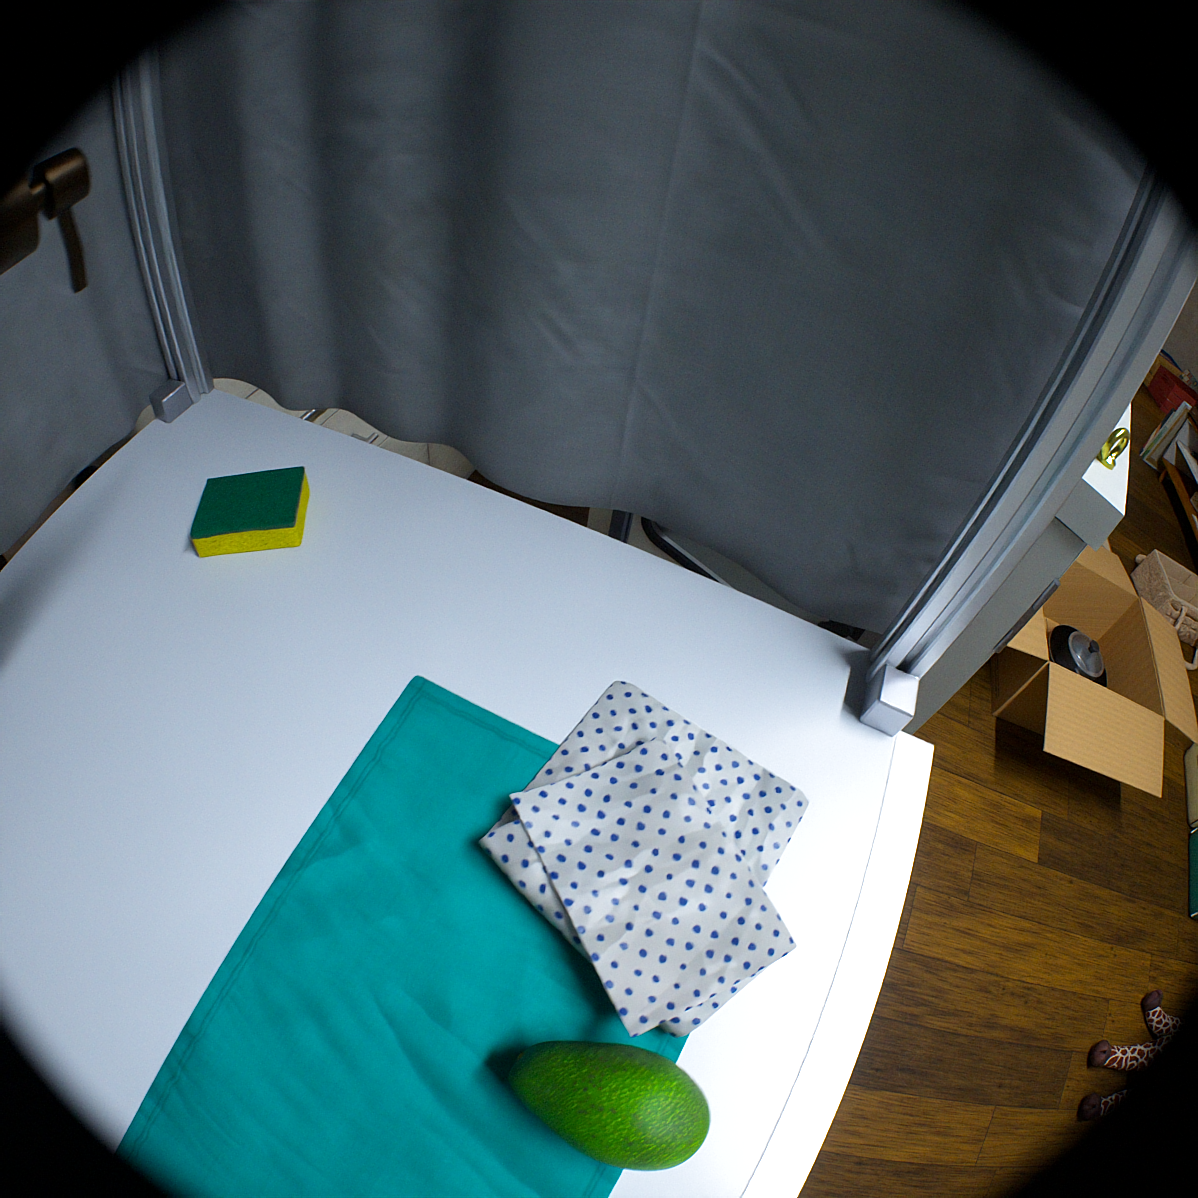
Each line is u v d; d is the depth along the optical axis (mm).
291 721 328
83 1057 186
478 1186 196
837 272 261
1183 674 1307
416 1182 193
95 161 282
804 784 340
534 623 386
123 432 453
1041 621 1299
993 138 167
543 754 336
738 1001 266
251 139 293
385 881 284
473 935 274
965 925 1101
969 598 302
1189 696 1261
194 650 345
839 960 283
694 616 402
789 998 267
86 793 277
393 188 310
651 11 187
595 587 407
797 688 378
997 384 253
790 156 229
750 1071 243
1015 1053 905
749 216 263
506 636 378
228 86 262
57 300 322
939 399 271
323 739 325
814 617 839
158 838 273
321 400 484
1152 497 2342
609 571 416
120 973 223
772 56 194
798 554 389
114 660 331
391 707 342
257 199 332
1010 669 1411
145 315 419
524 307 333
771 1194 202
